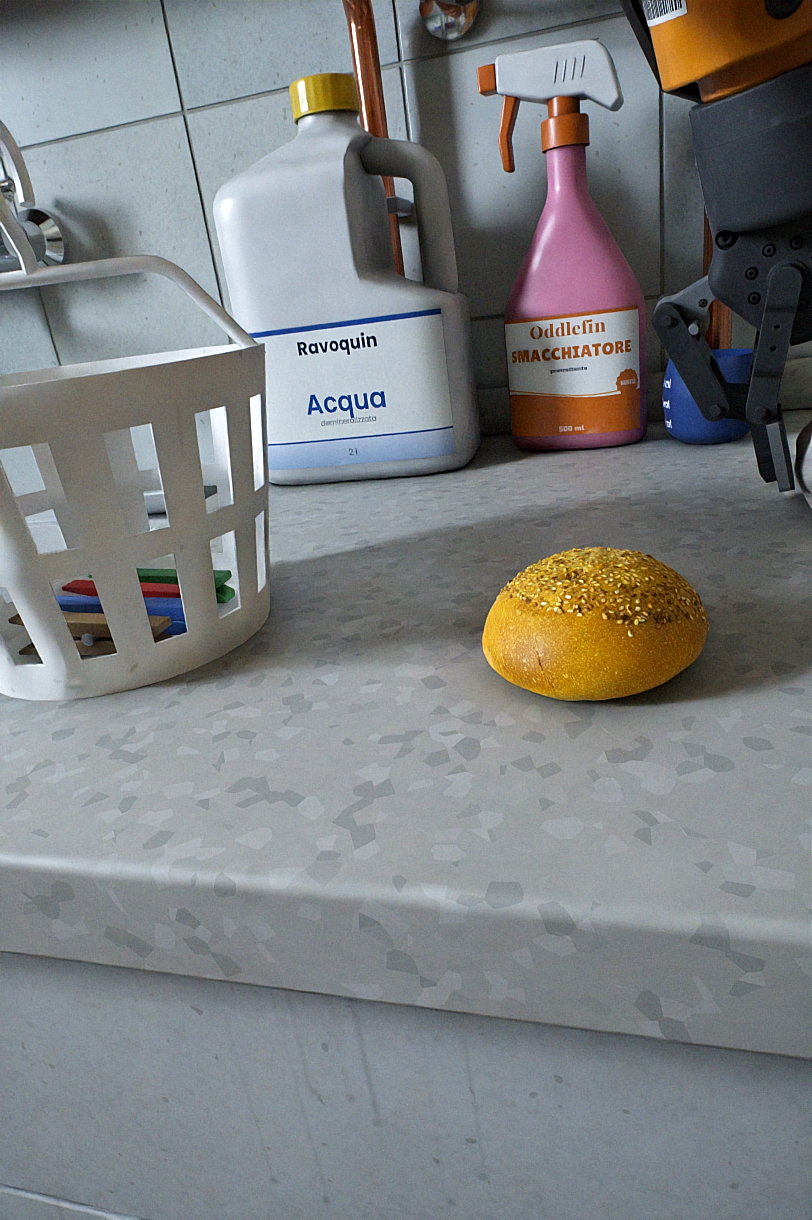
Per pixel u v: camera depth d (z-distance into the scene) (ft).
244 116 2.185
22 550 0.850
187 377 0.856
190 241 2.362
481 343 2.263
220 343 2.465
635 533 1.284
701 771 0.666
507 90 1.740
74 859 0.665
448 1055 0.752
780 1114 0.673
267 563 1.112
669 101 1.923
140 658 0.952
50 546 2.557
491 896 0.563
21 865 0.676
